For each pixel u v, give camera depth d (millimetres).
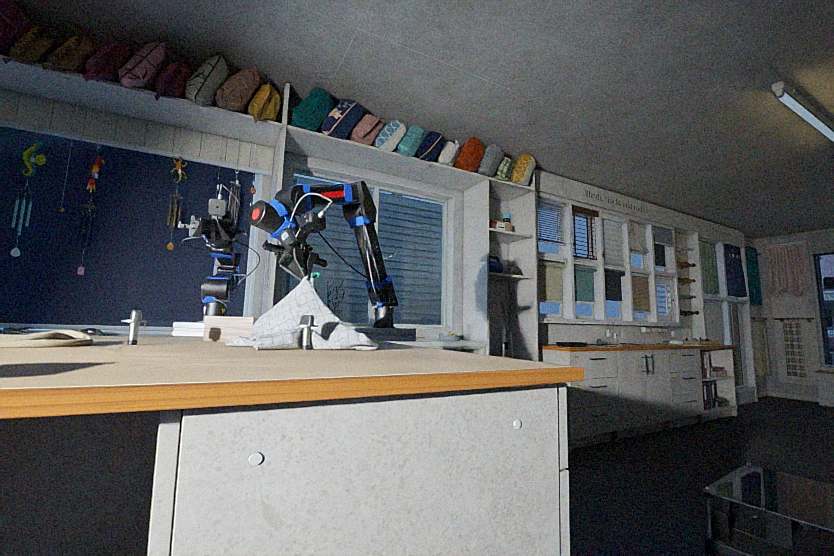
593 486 2236
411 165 2703
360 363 496
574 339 3629
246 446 328
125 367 386
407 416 403
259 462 330
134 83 1815
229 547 313
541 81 2219
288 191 889
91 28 1864
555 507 488
